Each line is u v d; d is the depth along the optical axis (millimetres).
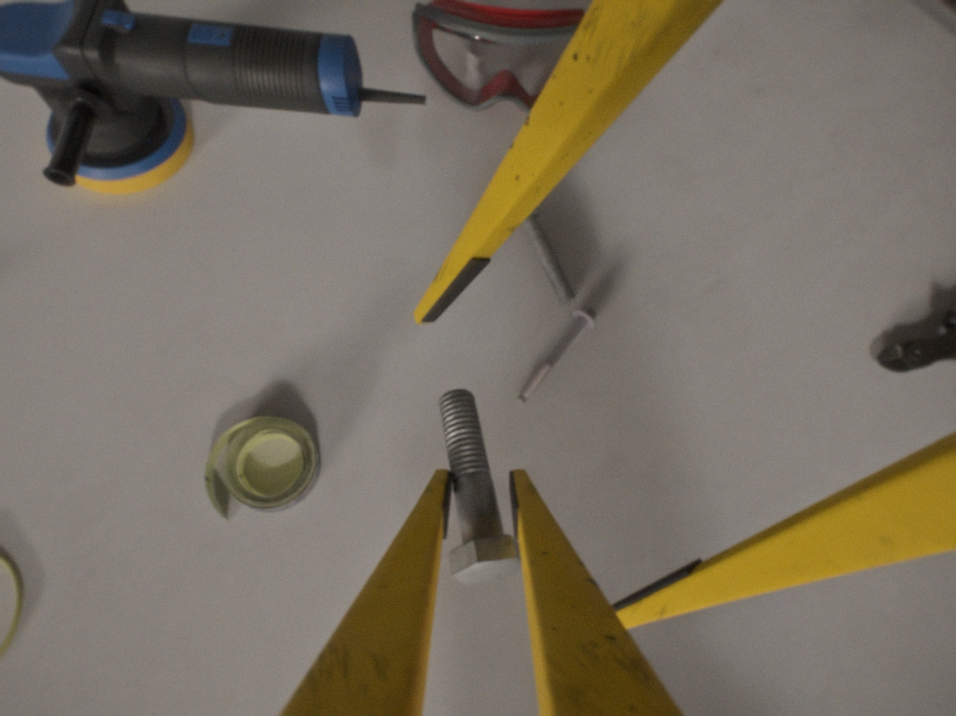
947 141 559
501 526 177
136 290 444
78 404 409
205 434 407
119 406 410
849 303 485
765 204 517
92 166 455
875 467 433
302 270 460
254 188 485
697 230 502
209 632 362
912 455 119
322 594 374
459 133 523
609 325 461
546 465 416
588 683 91
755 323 471
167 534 381
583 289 472
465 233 174
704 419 438
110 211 468
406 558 130
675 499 413
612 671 94
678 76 568
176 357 426
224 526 386
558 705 87
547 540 139
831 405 449
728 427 437
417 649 101
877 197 529
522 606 380
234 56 393
